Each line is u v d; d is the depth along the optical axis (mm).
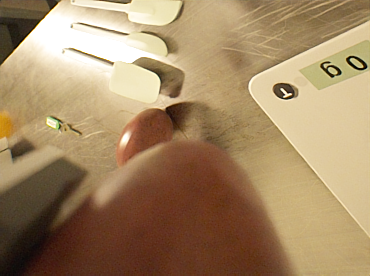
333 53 100
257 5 137
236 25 142
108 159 191
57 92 244
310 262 109
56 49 254
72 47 237
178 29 166
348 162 93
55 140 236
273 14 131
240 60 139
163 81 169
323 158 97
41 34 276
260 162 126
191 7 162
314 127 100
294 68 107
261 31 134
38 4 1674
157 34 177
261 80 115
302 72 105
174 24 169
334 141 96
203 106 149
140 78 165
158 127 125
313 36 119
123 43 182
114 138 190
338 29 113
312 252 109
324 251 107
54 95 246
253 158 129
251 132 131
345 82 96
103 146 196
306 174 114
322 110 99
